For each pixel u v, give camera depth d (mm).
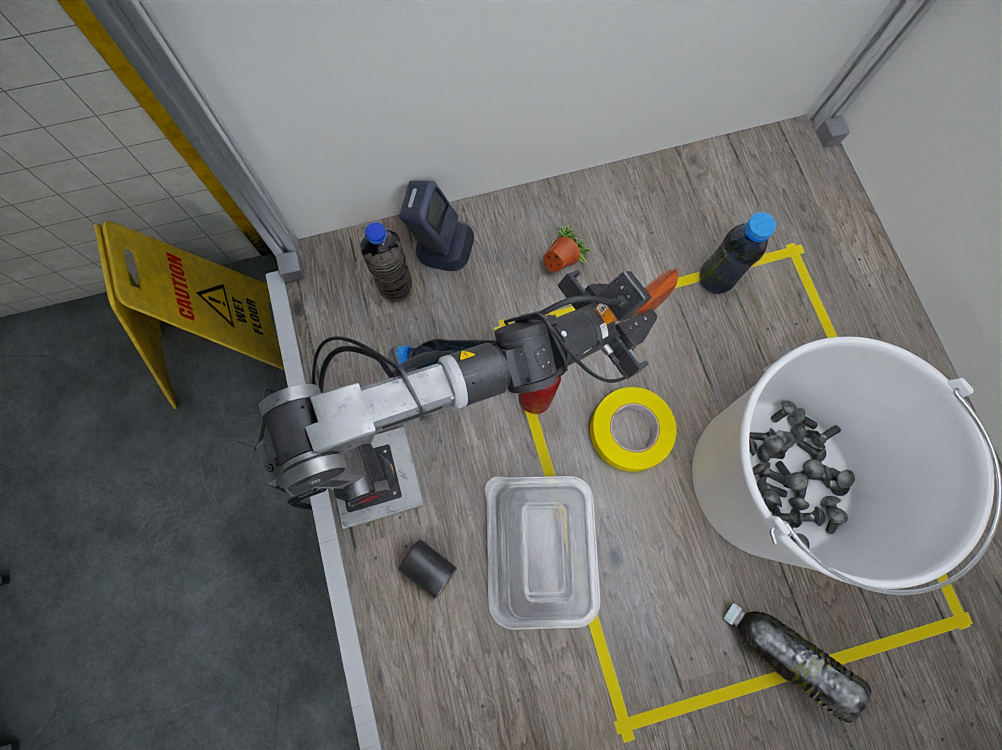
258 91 798
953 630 984
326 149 940
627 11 847
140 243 1440
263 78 781
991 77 899
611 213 1179
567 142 1103
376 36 768
